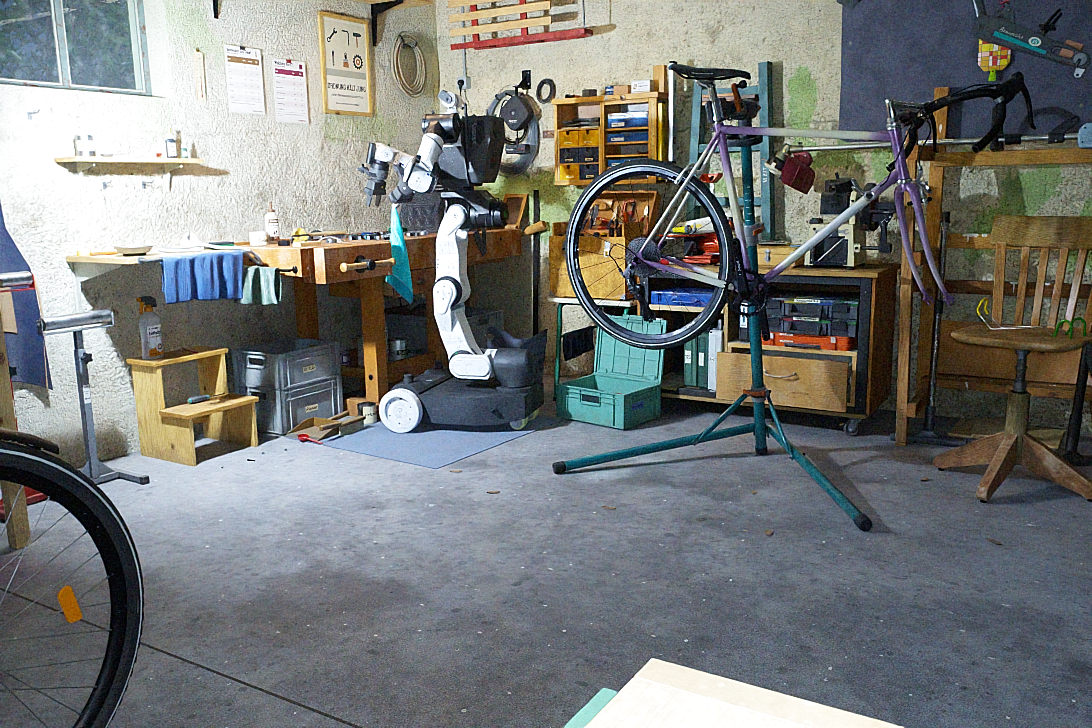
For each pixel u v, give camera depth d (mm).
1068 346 2998
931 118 2982
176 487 3484
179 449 3771
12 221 3453
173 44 3971
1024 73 3907
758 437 3730
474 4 5010
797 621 2330
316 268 3873
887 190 4281
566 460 3733
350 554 2811
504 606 2443
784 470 3551
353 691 2043
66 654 2233
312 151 4698
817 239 2930
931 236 4144
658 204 4702
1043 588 2492
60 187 3600
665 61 4745
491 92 5330
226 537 2969
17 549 2902
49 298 3600
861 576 2588
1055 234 3316
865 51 4221
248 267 3947
